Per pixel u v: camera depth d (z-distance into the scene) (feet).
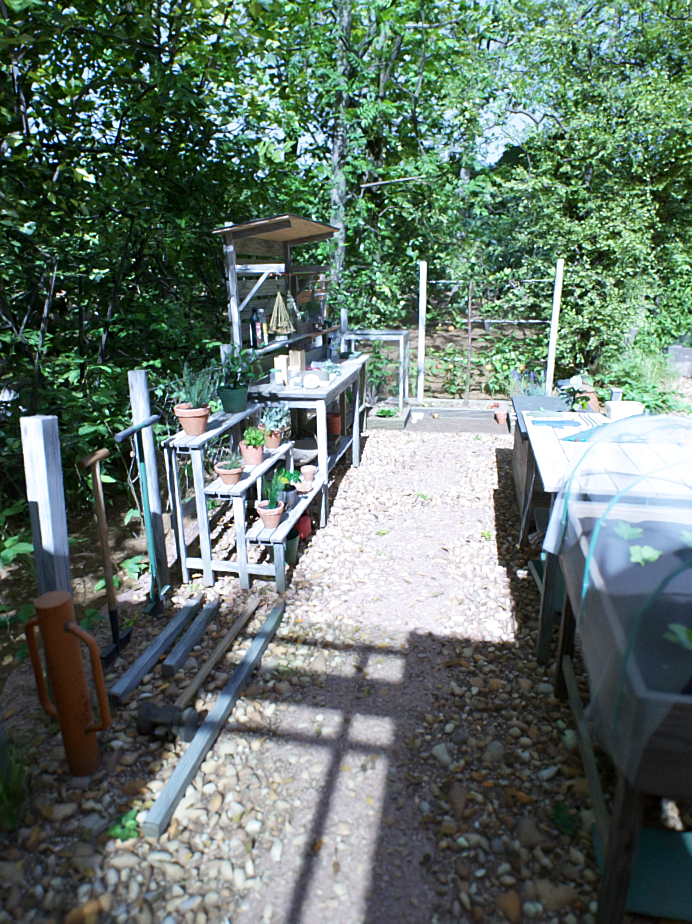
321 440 11.452
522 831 5.266
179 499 9.106
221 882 4.907
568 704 6.777
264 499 11.678
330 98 35.567
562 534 6.289
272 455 10.447
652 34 19.228
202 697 7.023
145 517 8.206
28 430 5.944
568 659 6.557
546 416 9.695
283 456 12.666
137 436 7.829
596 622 4.648
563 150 21.192
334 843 5.171
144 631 8.367
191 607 8.564
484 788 5.711
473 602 8.970
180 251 17.043
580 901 4.720
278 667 7.508
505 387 23.414
